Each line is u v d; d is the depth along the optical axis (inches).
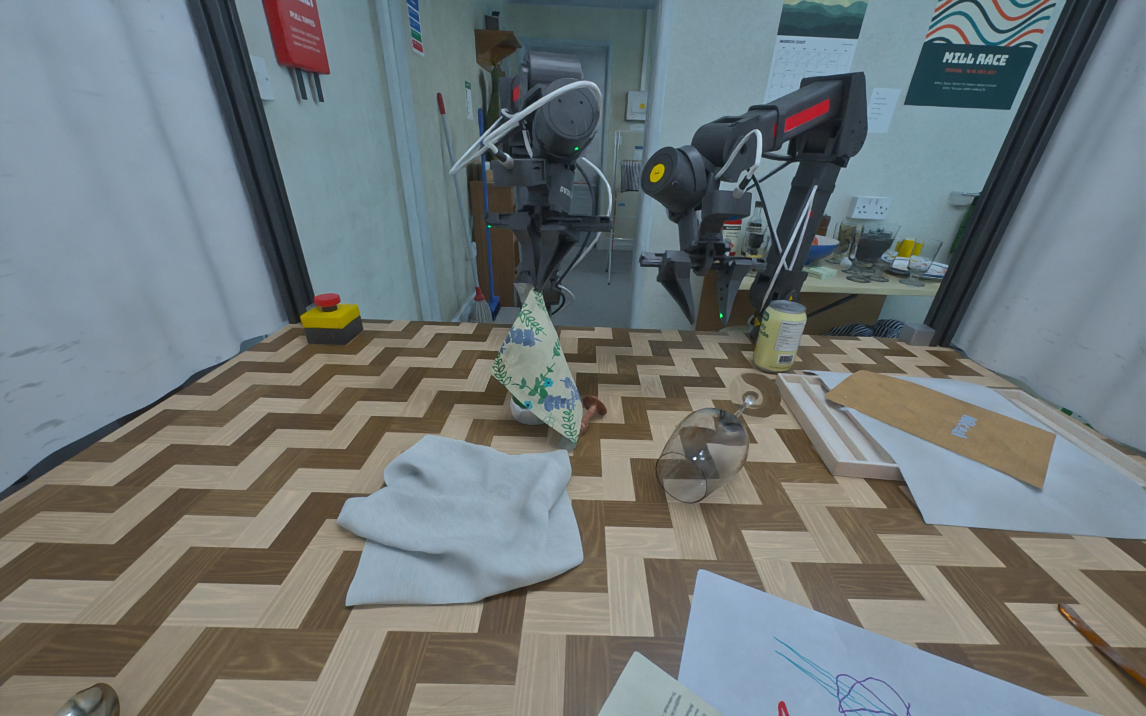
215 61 24.44
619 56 163.31
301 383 24.67
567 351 29.81
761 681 11.78
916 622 13.46
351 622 12.78
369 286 60.06
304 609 13.07
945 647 12.81
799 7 57.33
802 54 59.79
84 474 17.68
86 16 18.98
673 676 11.82
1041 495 17.93
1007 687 11.88
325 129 48.63
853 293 55.75
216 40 24.27
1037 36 58.98
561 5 155.95
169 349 23.31
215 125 25.43
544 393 19.87
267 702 10.92
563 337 31.90
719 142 20.95
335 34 49.97
